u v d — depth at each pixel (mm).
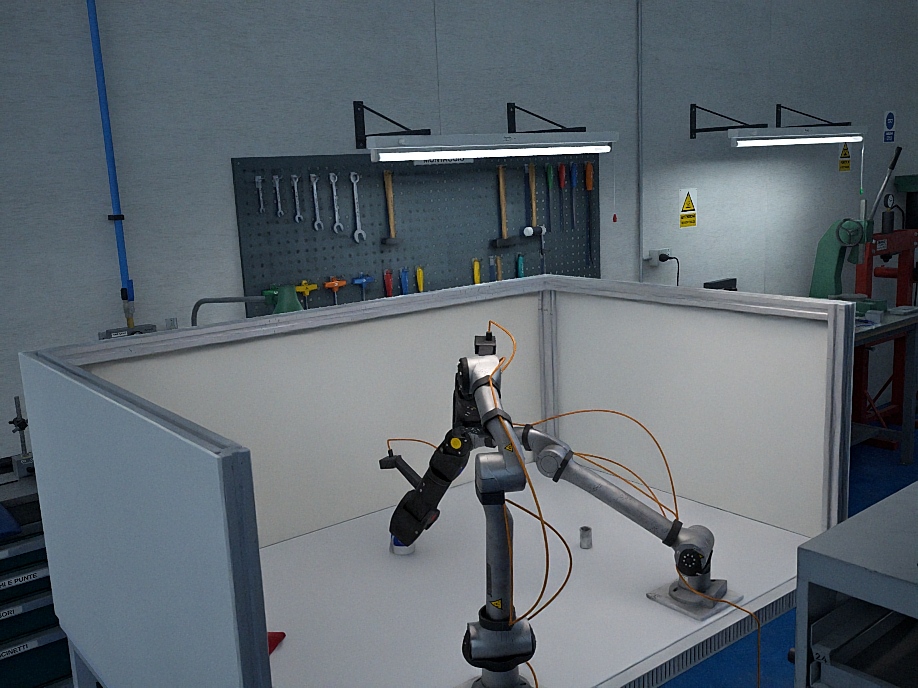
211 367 2173
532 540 2287
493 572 1510
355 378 2431
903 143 6309
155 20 3022
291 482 2349
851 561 918
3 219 2809
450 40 3786
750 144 4506
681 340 2447
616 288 2559
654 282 4814
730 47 4970
